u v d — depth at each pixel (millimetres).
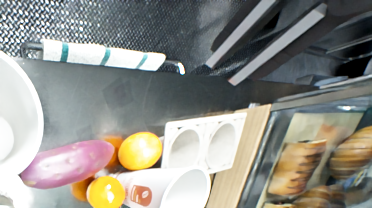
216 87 293
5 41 889
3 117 183
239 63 1478
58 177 187
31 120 125
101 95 229
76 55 233
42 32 931
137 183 217
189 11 1176
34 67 192
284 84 352
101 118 239
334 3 57
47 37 946
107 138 253
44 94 205
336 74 2048
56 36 959
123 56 252
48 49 218
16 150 171
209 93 292
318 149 283
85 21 984
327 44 1643
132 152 222
